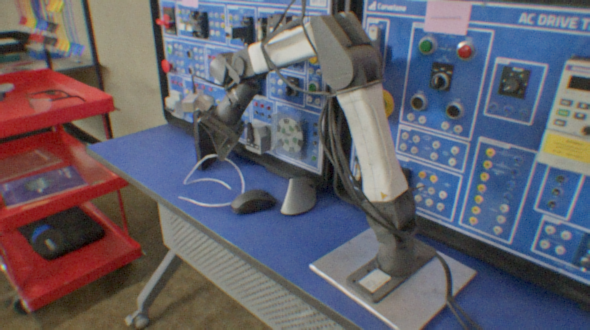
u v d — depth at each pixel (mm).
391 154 653
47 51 1778
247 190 997
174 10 1188
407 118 775
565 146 551
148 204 2321
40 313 1554
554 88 589
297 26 879
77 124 3193
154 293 1489
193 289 1700
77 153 1800
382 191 647
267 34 910
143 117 2330
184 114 1337
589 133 518
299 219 882
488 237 737
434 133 746
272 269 731
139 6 1977
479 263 753
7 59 2372
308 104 941
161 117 2179
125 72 2310
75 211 1924
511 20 600
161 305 1613
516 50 608
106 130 1534
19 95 1568
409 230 700
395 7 720
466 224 759
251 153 1143
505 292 682
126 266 1824
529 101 618
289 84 711
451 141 728
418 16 696
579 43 550
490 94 655
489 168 695
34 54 2489
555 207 640
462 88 684
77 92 1610
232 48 1063
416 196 811
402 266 683
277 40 716
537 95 608
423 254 746
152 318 1550
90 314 1559
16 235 1793
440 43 685
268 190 999
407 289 675
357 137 659
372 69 640
